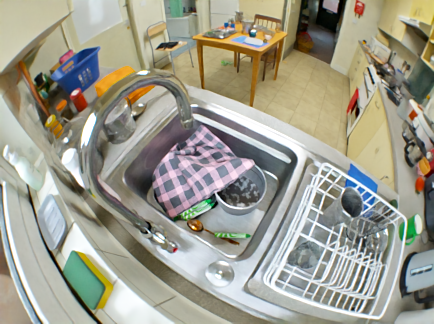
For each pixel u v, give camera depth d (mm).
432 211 313
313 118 1908
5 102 144
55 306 103
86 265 190
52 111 757
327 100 2117
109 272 215
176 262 387
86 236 259
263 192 587
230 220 614
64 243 226
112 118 481
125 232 420
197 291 353
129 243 406
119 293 198
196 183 624
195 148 704
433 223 294
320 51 3178
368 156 950
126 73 736
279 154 590
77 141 383
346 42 2094
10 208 146
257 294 347
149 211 452
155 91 716
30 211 232
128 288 206
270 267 362
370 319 235
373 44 1465
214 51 2779
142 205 459
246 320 311
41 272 136
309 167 524
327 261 378
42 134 499
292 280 362
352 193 348
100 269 214
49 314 76
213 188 566
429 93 569
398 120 695
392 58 1350
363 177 486
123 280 225
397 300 233
